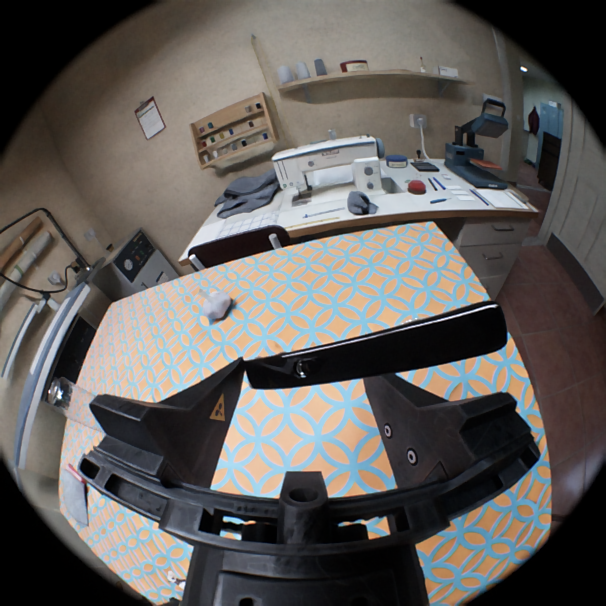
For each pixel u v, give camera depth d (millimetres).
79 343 743
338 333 330
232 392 101
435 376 246
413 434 65
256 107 751
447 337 56
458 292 313
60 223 805
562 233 861
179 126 793
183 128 808
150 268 1329
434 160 876
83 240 1049
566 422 424
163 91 593
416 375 256
